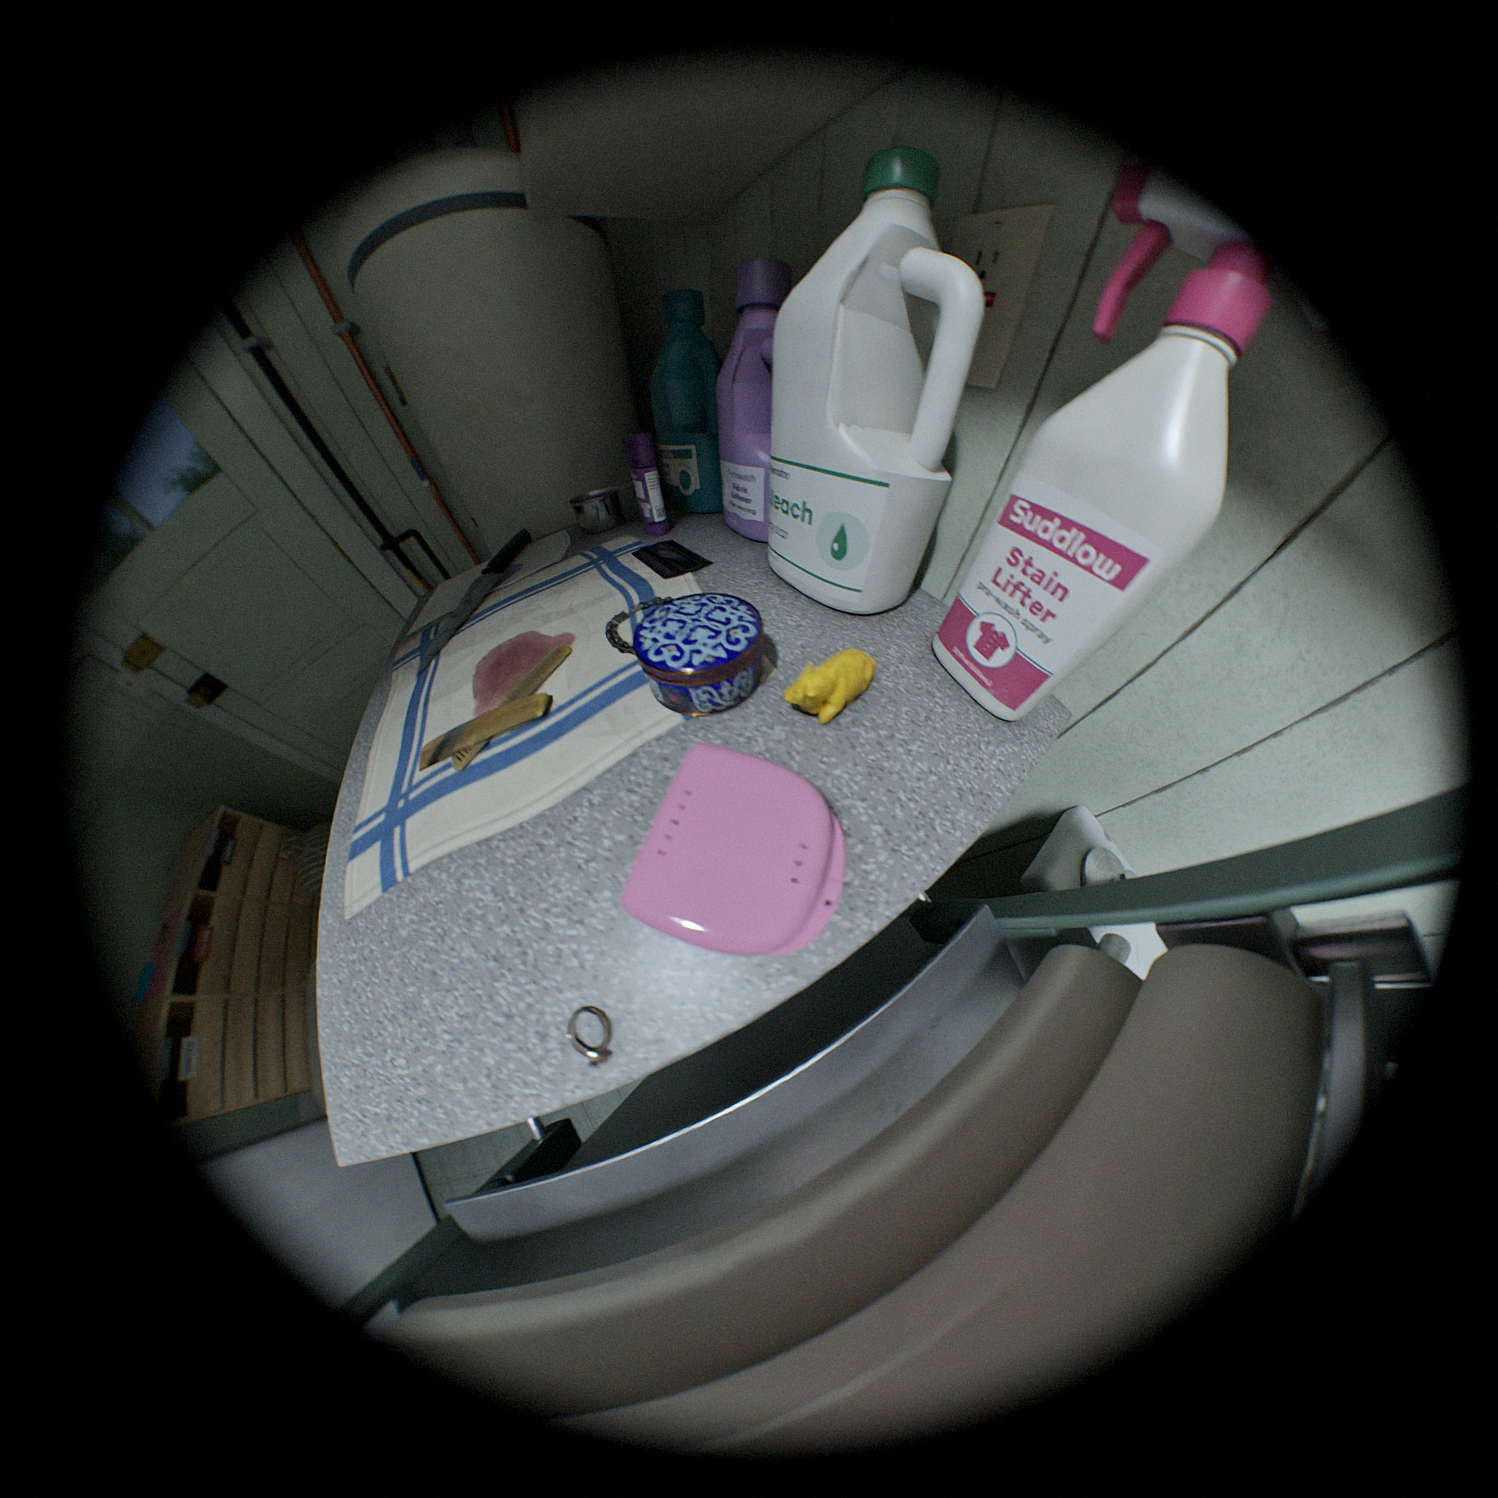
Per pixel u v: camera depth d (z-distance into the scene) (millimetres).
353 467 272
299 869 465
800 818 100
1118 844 175
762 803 103
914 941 242
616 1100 557
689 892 87
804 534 195
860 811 144
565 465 359
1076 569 91
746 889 88
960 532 201
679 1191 61
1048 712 183
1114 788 170
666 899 85
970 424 138
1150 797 142
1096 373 61
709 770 109
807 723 171
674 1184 62
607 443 382
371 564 439
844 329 80
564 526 442
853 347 88
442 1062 68
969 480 167
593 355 255
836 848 115
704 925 82
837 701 158
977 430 138
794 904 86
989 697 170
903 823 140
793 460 159
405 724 169
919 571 260
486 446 272
